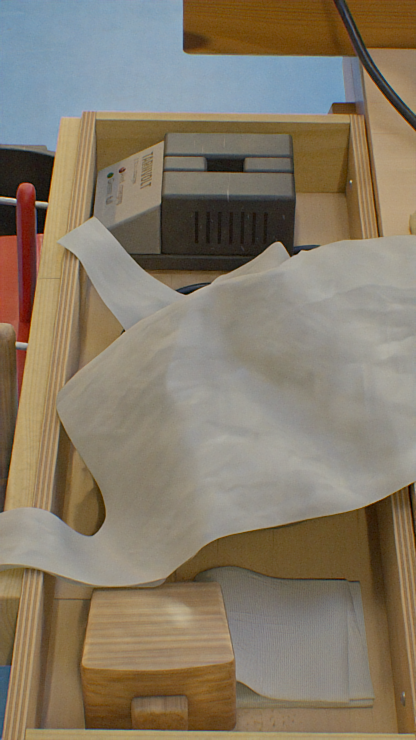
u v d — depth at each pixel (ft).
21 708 3.283
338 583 3.849
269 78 9.207
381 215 4.501
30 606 3.487
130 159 4.917
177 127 4.983
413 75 5.072
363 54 4.889
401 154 4.732
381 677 3.657
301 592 3.821
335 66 9.316
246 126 4.980
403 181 4.627
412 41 5.196
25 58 9.348
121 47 9.455
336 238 4.924
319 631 3.732
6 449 4.471
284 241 4.713
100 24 9.658
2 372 4.329
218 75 9.226
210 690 3.434
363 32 5.180
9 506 3.743
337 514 4.042
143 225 4.687
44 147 6.422
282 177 4.707
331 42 5.200
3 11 9.766
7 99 9.007
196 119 4.973
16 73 9.220
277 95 9.068
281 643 3.700
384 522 3.866
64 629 3.753
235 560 3.922
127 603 3.541
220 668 3.407
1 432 4.443
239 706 3.587
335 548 3.955
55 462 3.826
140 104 8.982
